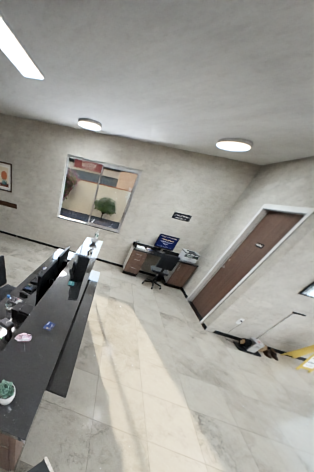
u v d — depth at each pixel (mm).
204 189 4081
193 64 1476
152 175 4197
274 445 1996
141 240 5079
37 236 5907
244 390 2555
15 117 4293
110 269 5364
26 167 4838
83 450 1626
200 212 4341
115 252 5484
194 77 1621
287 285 2787
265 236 3121
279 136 2315
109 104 2534
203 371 2703
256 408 2347
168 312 3942
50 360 928
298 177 2775
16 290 1995
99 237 5360
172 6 1077
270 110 1834
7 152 4761
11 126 4415
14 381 801
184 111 2248
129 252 5209
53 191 4991
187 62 1470
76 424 1788
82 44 1541
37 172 4833
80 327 1809
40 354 946
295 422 2287
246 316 3246
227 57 1336
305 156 2732
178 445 1809
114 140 4033
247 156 3315
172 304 4288
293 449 2000
